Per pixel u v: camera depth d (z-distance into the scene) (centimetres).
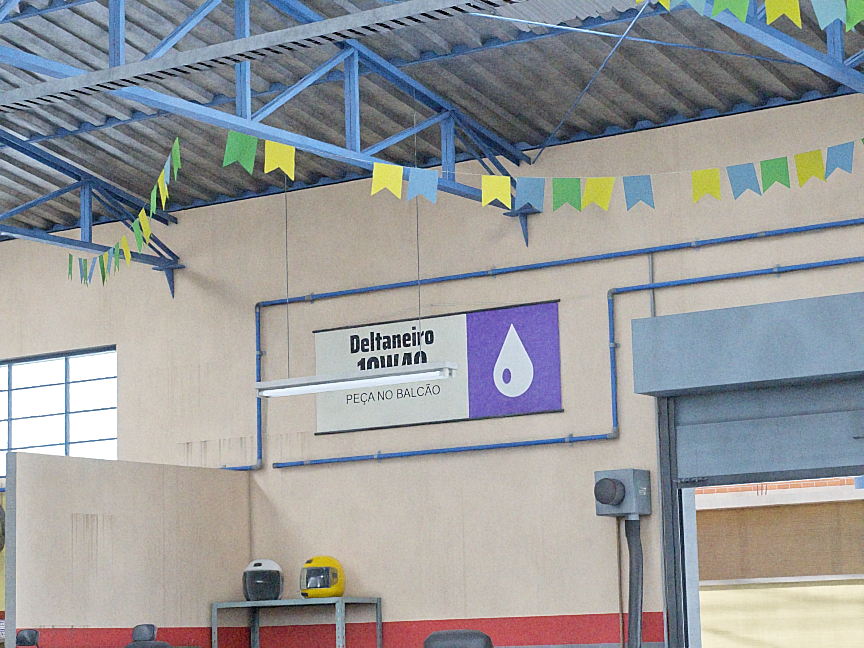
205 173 1342.3
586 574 1200.2
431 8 723.0
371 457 1283.9
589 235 1223.2
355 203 1316.6
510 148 1233.1
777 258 1157.6
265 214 1354.3
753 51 1117.1
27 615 1167.4
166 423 1379.8
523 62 1153.8
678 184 1195.5
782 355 1110.7
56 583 1188.2
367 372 1148.2
